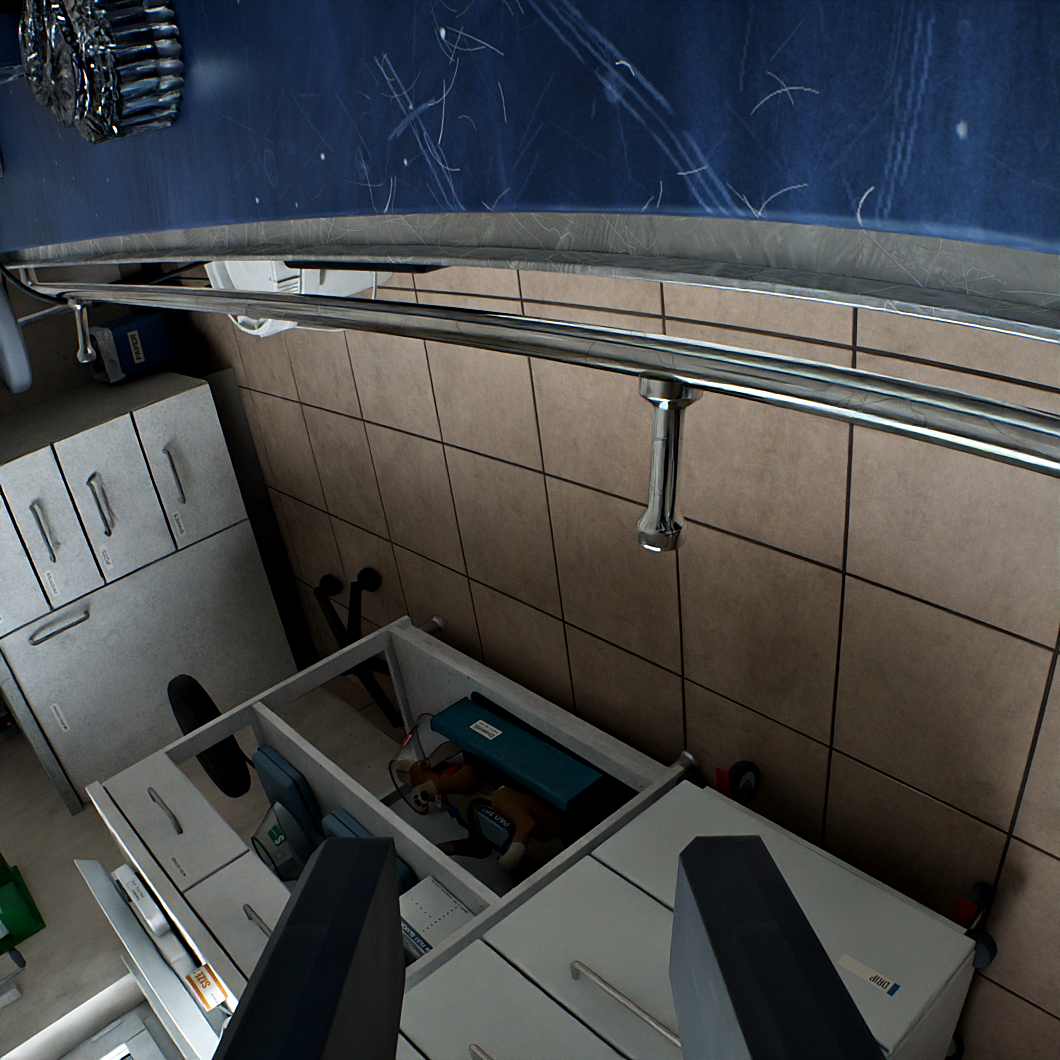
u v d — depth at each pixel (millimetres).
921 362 943
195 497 2277
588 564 1574
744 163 177
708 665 1473
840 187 165
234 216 346
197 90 318
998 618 1033
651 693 1627
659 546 312
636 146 194
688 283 251
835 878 1248
